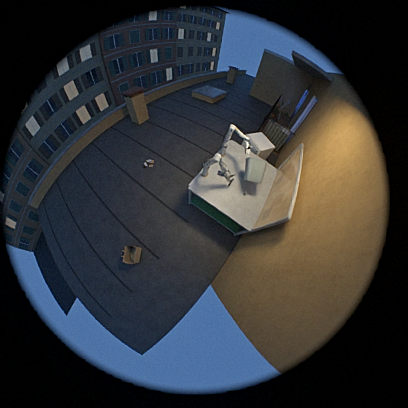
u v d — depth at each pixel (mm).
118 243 2389
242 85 6583
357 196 407
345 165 615
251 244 1887
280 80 3923
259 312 715
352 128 486
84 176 2950
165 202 2832
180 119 4071
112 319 1663
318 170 1100
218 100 4958
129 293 2003
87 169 3048
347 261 314
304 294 485
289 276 740
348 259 314
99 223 2504
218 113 4421
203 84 5853
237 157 2462
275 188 1986
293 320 396
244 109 4829
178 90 5236
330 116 1011
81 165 3097
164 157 3325
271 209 1658
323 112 1290
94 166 3100
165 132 3739
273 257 1130
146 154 3337
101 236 2397
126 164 3172
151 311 1900
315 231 758
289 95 4308
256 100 5565
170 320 1855
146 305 1944
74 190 2755
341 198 589
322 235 654
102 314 1663
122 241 2416
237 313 927
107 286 1984
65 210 2500
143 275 2194
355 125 420
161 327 1762
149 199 2832
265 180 2299
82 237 2316
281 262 956
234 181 2226
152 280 2174
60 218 2390
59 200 2582
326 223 669
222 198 2079
